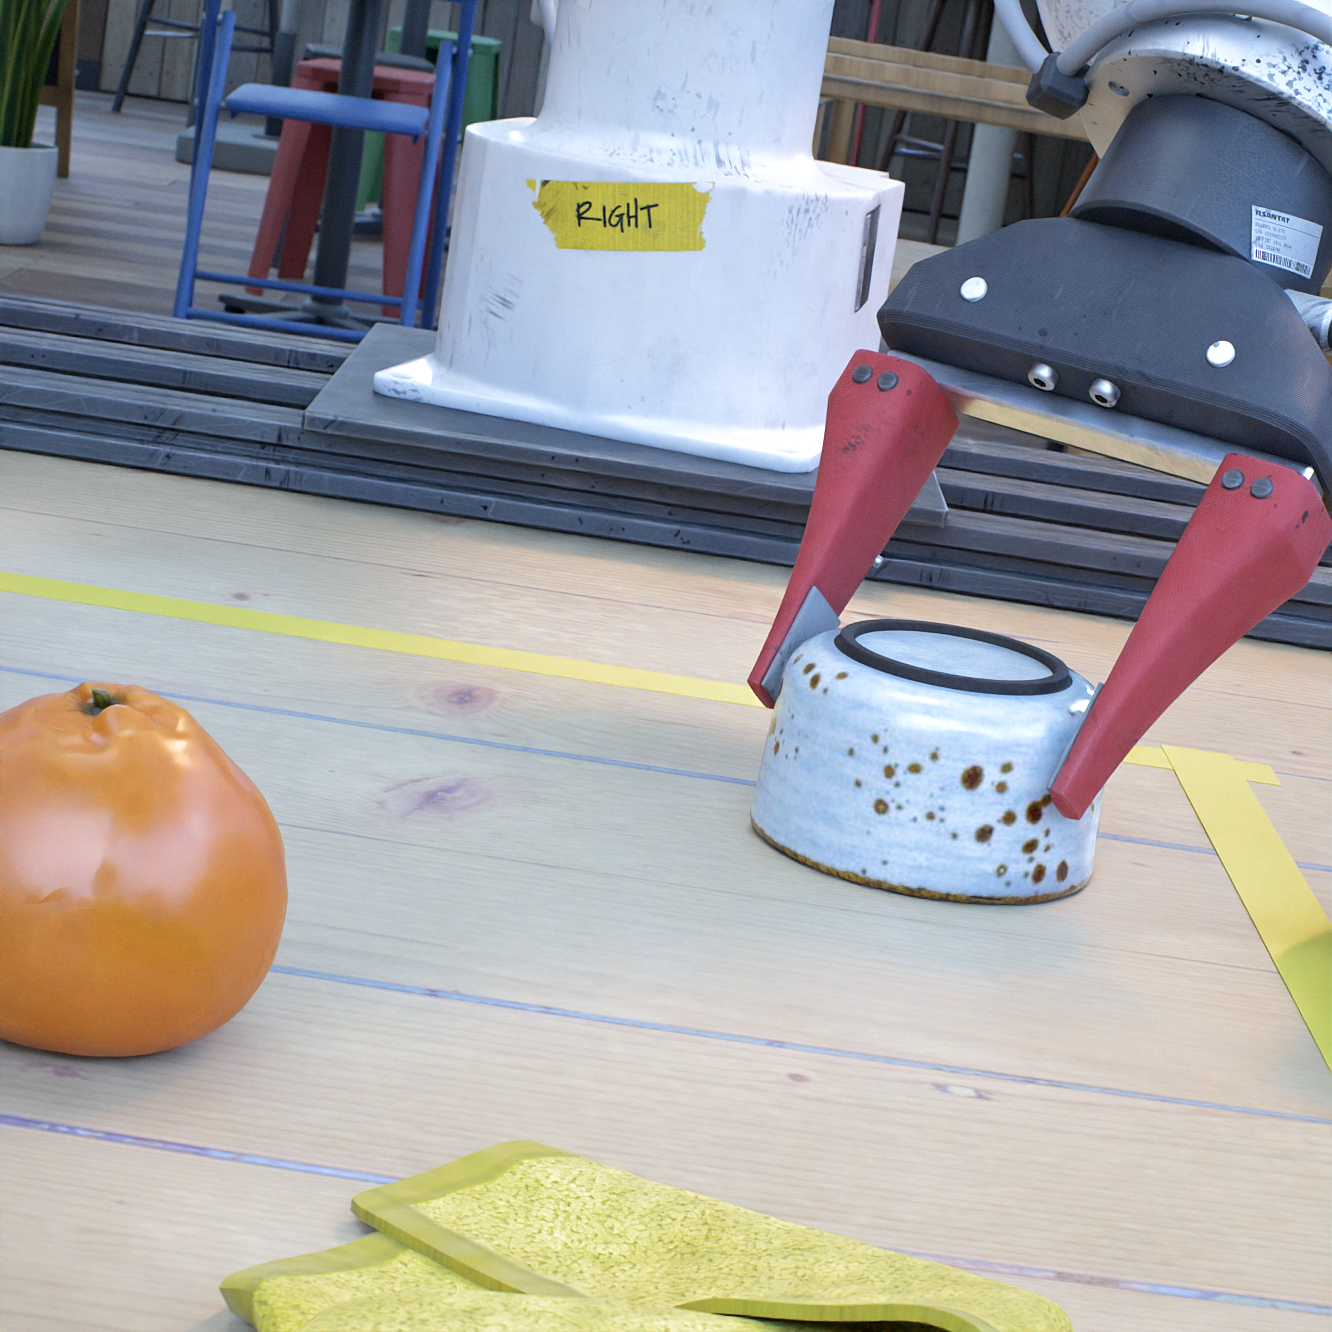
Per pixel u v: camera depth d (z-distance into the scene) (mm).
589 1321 350
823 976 543
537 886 567
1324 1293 441
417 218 4808
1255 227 623
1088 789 593
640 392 871
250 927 451
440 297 6335
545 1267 403
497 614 765
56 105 7289
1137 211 627
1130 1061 524
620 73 876
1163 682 596
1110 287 627
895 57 3138
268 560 784
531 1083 475
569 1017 505
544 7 1075
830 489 643
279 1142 439
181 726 454
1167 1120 500
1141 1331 420
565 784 633
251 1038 475
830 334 896
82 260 6110
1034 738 592
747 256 867
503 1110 463
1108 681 593
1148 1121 498
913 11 9627
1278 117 625
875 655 603
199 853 444
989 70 3125
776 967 544
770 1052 504
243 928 450
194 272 5084
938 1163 469
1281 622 870
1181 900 619
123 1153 426
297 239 6262
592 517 866
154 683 658
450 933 536
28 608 702
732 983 533
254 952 454
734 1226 412
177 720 455
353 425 846
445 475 867
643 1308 362
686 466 850
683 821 621
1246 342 606
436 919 541
